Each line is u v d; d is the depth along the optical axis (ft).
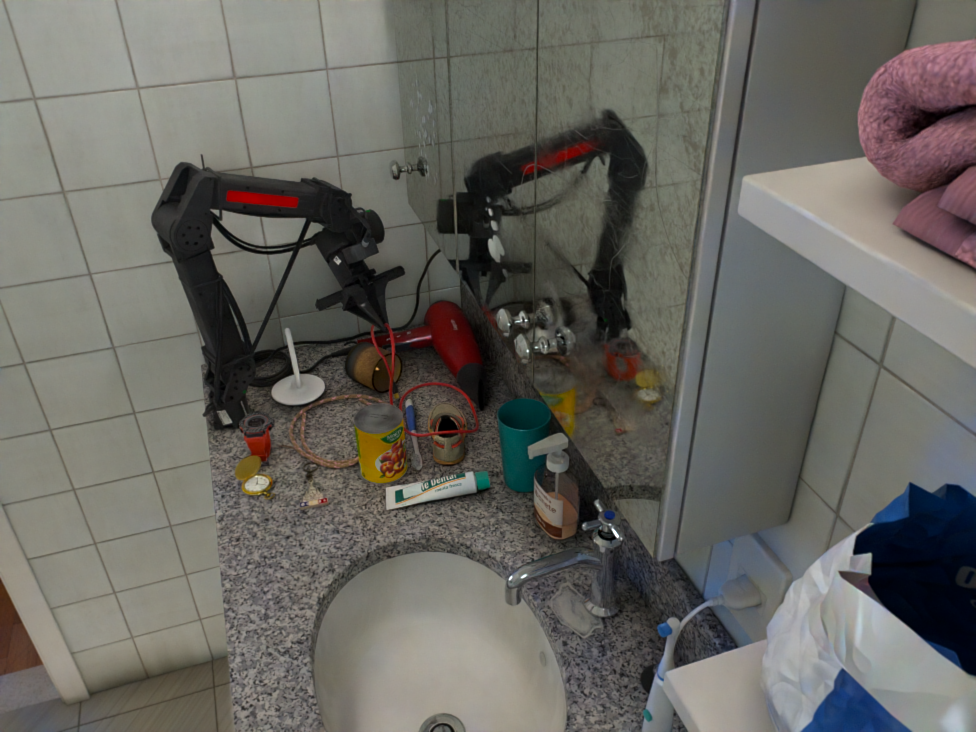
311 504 4.110
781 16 1.632
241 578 3.733
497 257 3.308
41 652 6.040
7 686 6.546
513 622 3.890
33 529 5.533
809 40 1.681
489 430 4.604
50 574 5.764
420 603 4.118
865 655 1.025
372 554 3.878
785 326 2.088
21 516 5.452
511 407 4.128
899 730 1.242
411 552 3.971
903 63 0.923
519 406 4.140
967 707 0.944
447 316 5.132
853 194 1.066
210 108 4.525
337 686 3.784
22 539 5.545
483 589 3.991
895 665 0.990
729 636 3.023
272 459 4.430
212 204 4.030
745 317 2.026
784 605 1.619
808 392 2.250
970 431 1.819
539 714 3.684
